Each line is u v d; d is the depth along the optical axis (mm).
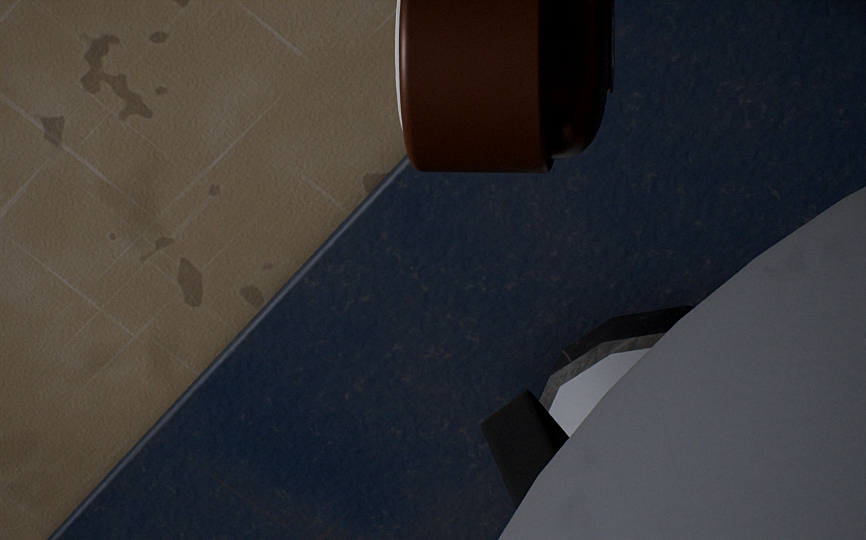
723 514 103
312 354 347
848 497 97
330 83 325
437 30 225
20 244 346
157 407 360
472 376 346
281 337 346
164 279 347
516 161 232
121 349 355
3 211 344
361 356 347
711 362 113
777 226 326
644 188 325
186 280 346
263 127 331
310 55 323
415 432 353
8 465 370
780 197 324
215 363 351
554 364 343
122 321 352
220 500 365
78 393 360
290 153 332
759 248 328
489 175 327
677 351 116
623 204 327
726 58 313
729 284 119
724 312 116
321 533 366
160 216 341
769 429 105
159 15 323
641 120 320
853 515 96
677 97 317
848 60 311
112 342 354
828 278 111
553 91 226
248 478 362
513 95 225
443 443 354
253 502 364
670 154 322
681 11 310
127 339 354
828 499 98
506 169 234
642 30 312
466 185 328
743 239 328
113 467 368
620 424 116
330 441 356
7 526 377
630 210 328
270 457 359
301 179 335
